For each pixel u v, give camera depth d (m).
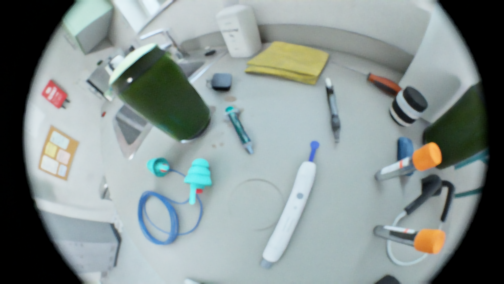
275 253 0.079
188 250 0.101
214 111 0.197
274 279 0.074
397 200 0.081
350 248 0.074
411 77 0.103
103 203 0.853
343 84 0.175
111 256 0.524
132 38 0.455
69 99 0.367
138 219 0.118
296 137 0.148
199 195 0.135
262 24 0.265
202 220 0.120
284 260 0.085
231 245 0.101
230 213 0.120
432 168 0.074
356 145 0.126
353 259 0.066
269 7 0.208
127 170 0.183
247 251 0.096
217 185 0.138
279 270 0.079
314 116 0.156
